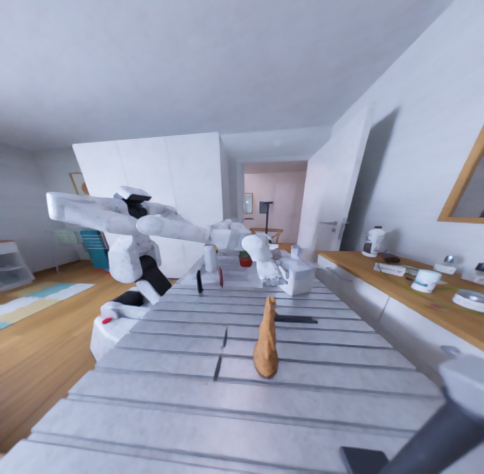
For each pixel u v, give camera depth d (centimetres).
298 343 35.1
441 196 62.7
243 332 37.6
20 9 59.8
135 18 63.1
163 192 131.5
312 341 34.7
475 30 53.7
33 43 71.7
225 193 145.9
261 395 24.6
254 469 18.0
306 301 50.3
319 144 150.9
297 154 156.4
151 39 70.8
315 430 20.6
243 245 42.6
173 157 120.0
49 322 107.2
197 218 136.7
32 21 63.6
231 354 31.9
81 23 64.5
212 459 18.8
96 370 29.7
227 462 18.5
